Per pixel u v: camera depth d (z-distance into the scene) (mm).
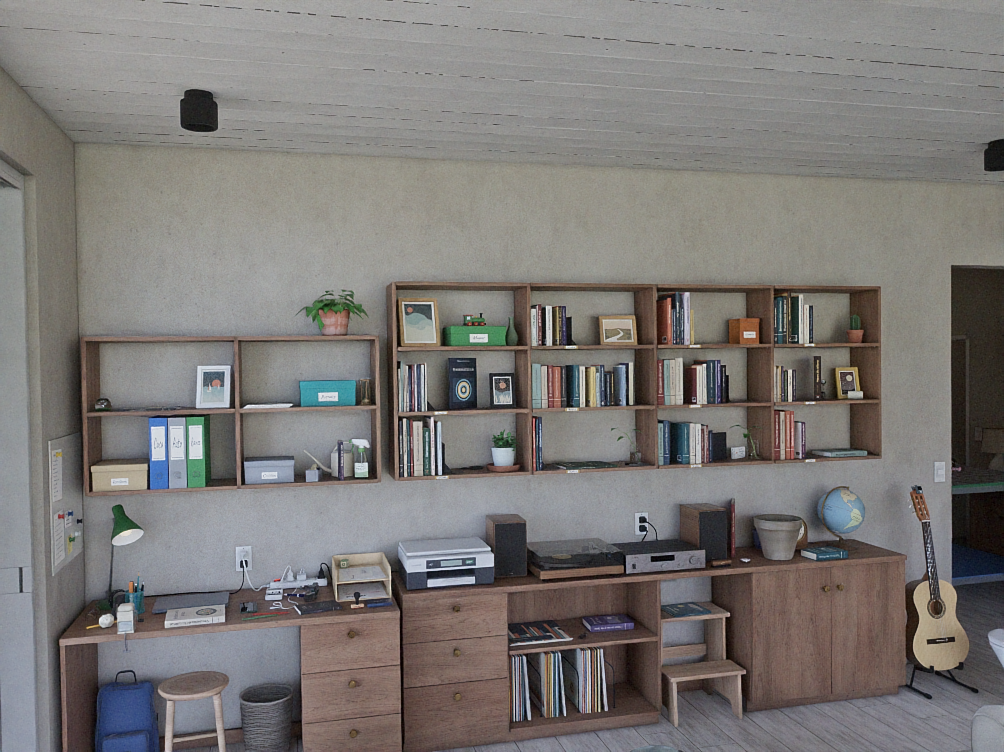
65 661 3458
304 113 3559
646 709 4282
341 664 3722
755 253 4822
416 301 4249
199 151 4096
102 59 2912
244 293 4158
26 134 3236
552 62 3002
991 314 7531
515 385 4487
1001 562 6652
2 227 3278
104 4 2477
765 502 4867
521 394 4375
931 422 5127
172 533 4098
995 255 5216
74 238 3938
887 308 5038
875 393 4768
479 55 2925
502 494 4491
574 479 4586
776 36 2790
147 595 4076
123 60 2924
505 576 4198
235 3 2482
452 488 4425
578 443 4588
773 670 4403
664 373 4435
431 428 4151
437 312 4272
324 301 4251
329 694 3712
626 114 3642
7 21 2586
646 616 4396
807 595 4443
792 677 4430
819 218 4917
